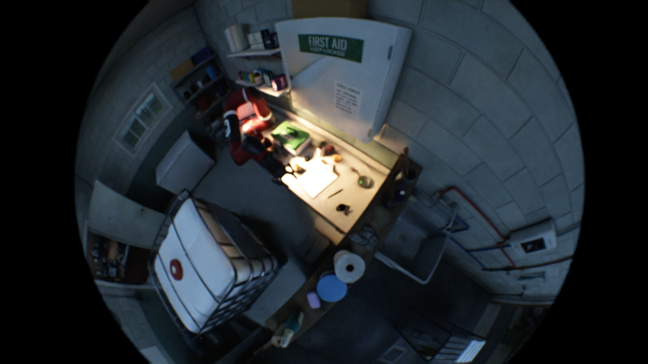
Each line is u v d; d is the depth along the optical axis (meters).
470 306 1.061
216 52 1.207
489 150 0.408
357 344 1.115
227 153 2.494
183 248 0.682
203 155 2.028
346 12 0.271
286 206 2.033
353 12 0.279
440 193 0.865
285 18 0.496
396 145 0.898
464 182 0.657
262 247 1.413
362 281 1.572
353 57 0.409
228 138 0.620
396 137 0.847
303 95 0.780
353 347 1.091
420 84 0.482
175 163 1.540
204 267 0.655
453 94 0.398
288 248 1.781
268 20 0.535
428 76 0.426
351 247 0.674
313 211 1.829
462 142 0.522
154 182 1.516
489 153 0.416
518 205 0.346
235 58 1.138
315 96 0.727
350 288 1.537
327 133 1.312
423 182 0.956
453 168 0.672
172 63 0.790
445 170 0.728
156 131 1.206
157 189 1.632
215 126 2.157
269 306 1.400
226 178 2.248
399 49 0.327
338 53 0.425
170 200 2.046
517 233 0.366
